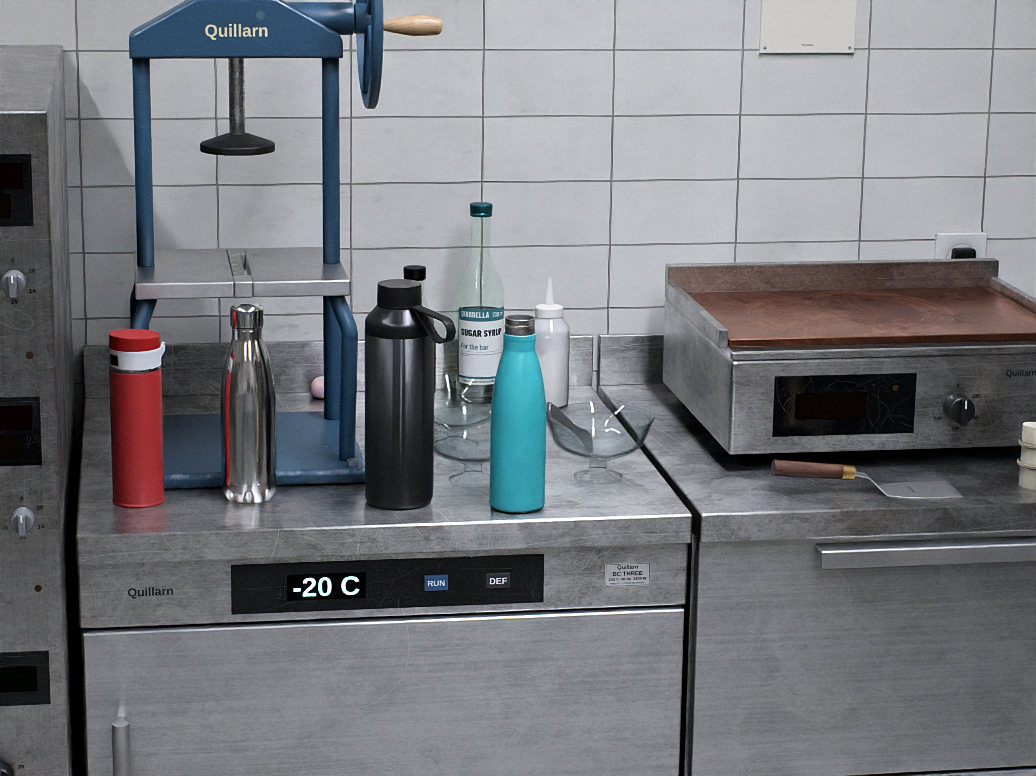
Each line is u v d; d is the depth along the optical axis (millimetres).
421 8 3545
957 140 3729
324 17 3144
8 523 2864
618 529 3044
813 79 3668
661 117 3644
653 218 3680
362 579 3024
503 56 3582
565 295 3688
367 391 3036
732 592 3116
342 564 3016
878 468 3278
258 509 3049
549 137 3623
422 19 3077
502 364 3016
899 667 3180
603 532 3042
